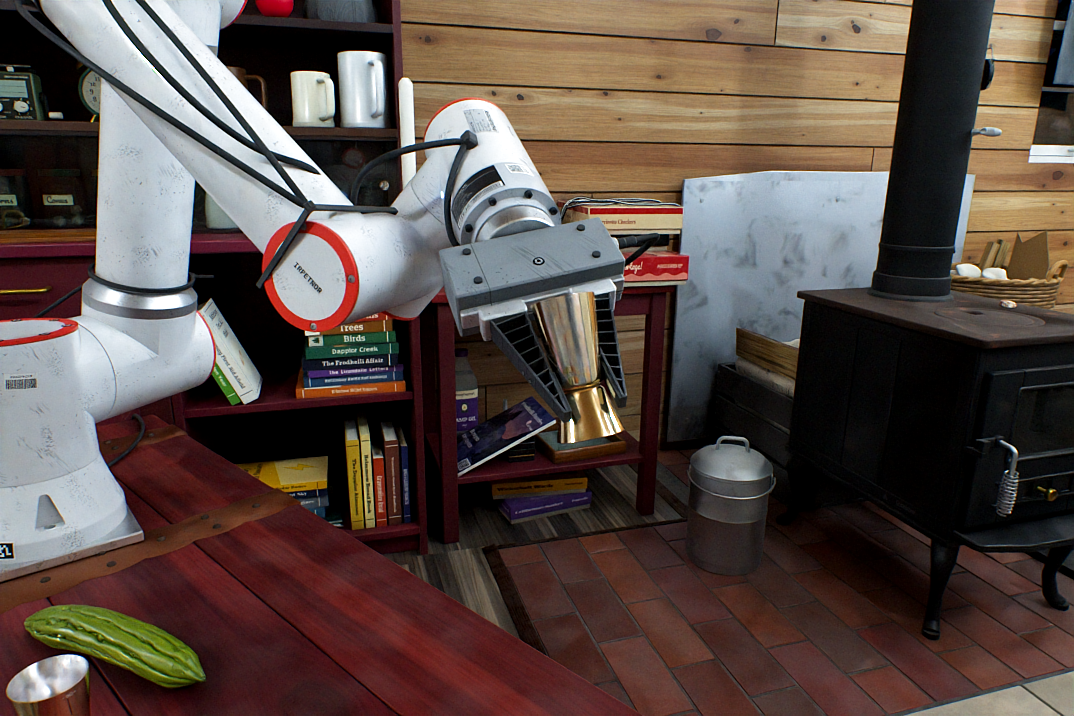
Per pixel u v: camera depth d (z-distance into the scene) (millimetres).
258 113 527
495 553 1684
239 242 1379
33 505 678
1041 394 1490
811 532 1790
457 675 549
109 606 631
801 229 2206
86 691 426
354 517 1649
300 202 477
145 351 774
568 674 552
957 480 1306
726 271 2167
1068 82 2284
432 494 2006
